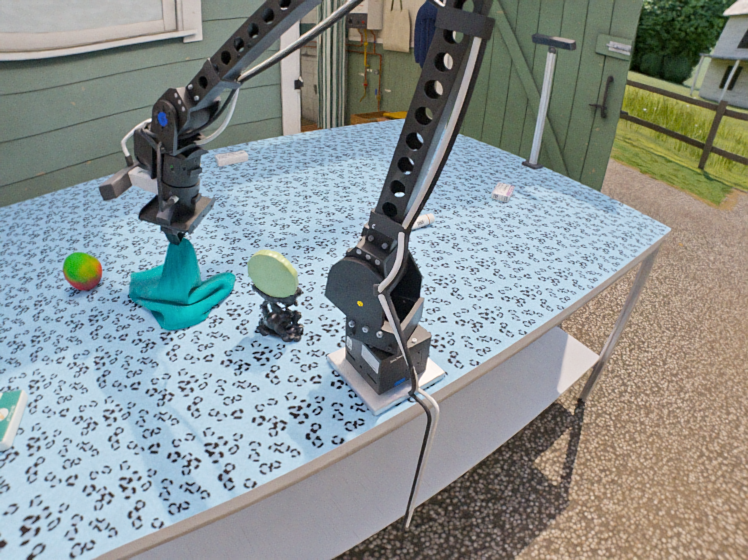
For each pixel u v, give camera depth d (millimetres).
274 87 1540
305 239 889
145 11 1113
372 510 938
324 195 1084
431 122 366
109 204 1028
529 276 806
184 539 821
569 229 993
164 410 503
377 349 516
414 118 371
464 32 304
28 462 402
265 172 1217
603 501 1137
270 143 1467
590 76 1554
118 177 546
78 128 1145
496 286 773
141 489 403
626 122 6523
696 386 1537
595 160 1710
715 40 34174
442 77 339
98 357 568
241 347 614
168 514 384
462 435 1134
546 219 1032
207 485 422
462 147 1512
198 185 593
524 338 665
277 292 599
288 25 395
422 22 2824
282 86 1543
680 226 2997
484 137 2071
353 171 1240
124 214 975
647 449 1291
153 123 506
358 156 1360
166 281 635
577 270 834
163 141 514
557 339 1480
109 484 400
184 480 423
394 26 3123
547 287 777
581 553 996
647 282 2244
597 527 1061
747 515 1052
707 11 32595
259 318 653
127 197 1065
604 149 1657
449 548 1045
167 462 439
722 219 3266
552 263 852
